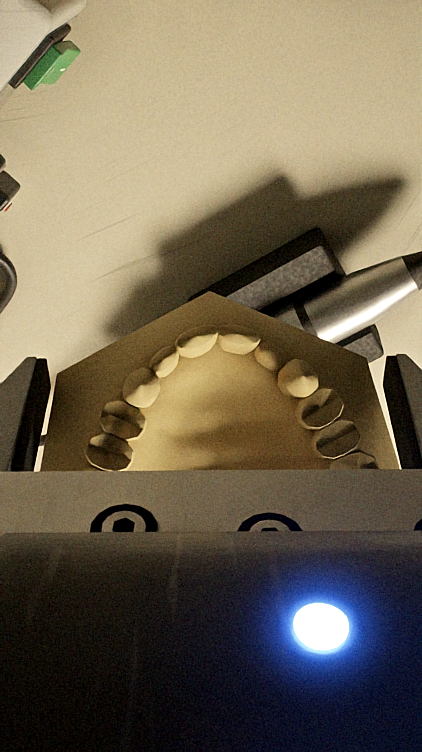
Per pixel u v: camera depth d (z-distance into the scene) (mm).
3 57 325
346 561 89
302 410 177
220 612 83
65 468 183
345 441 177
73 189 430
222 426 189
